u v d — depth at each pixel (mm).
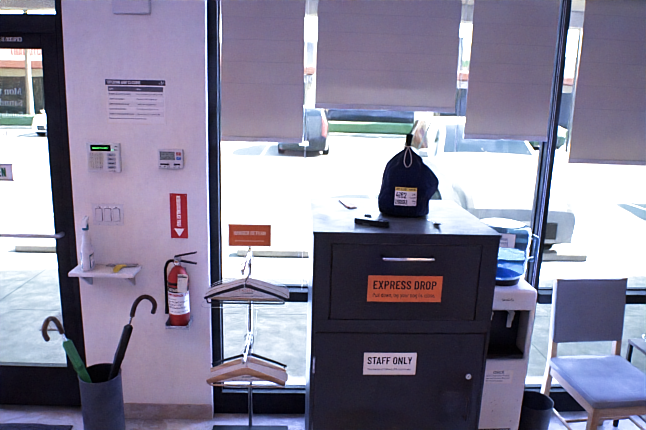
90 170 2648
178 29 2545
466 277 2103
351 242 2050
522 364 2586
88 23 2519
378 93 2649
